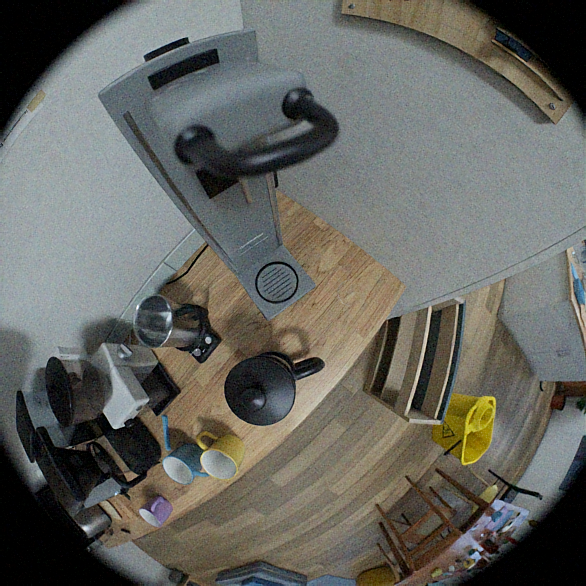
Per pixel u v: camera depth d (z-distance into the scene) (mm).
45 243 131
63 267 183
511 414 1028
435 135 159
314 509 928
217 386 406
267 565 615
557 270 669
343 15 70
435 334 906
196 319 380
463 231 235
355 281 473
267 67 61
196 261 488
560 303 571
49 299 171
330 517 893
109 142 146
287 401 235
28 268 110
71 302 226
